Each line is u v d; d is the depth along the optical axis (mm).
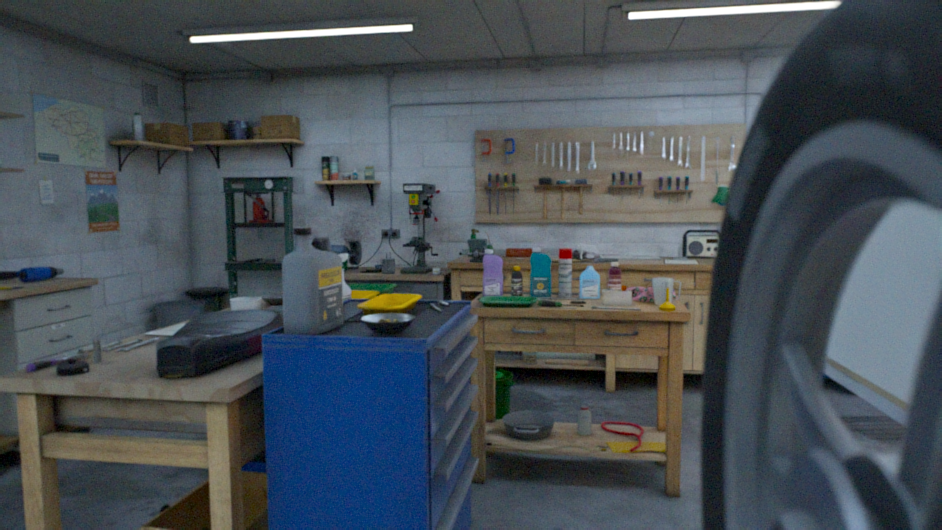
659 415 3240
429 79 5173
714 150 4818
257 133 5314
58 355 3500
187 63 5138
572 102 5002
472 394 2178
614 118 4959
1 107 3808
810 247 455
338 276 1881
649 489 2994
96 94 4548
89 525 2690
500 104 5097
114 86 4721
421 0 3596
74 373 1804
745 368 563
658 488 3004
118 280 4780
